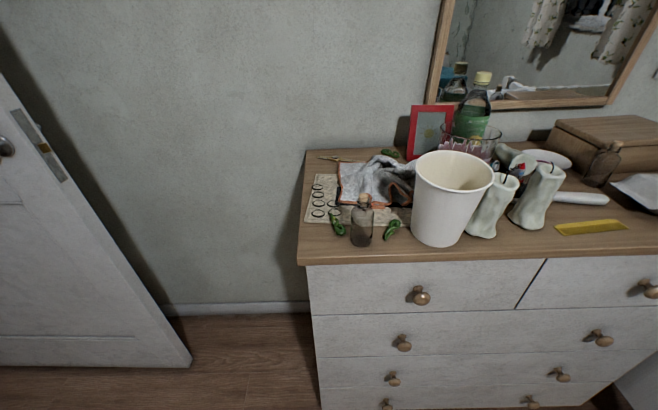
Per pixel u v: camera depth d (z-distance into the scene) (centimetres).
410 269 51.9
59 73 71.4
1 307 93.5
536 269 52.1
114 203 96.1
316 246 50.4
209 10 63.7
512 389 85.5
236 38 67.1
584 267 51.9
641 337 67.3
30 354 111.5
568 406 100.2
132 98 75.2
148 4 63.0
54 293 87.8
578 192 57.5
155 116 78.2
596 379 81.6
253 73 71.7
